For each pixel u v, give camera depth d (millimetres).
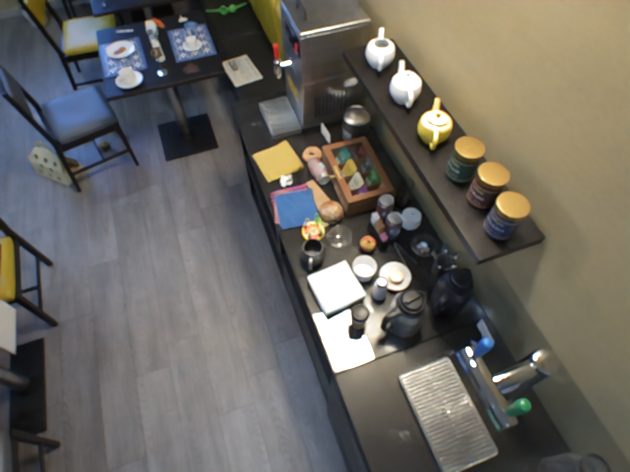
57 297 2592
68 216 2912
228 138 3299
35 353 2391
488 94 1219
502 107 1179
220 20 3355
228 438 2173
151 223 2879
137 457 2128
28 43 3961
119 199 2988
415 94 1399
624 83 831
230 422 2213
